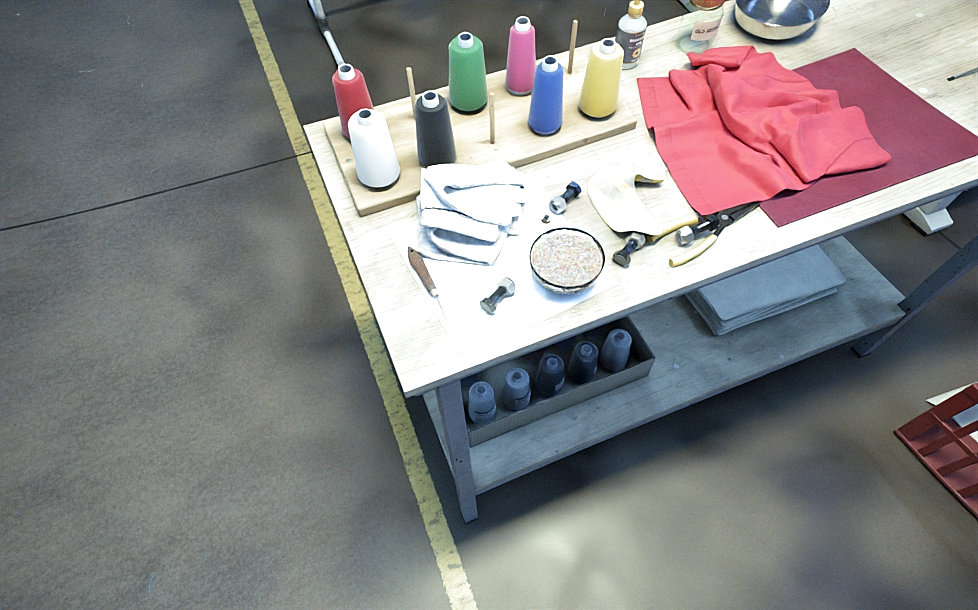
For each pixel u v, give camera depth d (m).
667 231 0.864
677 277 0.831
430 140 0.871
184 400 1.615
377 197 0.895
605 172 0.936
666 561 1.385
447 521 1.436
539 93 0.900
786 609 1.337
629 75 1.060
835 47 1.082
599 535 1.415
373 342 1.699
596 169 0.943
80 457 1.540
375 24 2.495
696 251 0.840
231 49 2.412
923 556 1.397
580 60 1.057
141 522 1.453
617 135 0.983
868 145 0.936
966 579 1.379
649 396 1.362
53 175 2.053
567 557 1.391
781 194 0.902
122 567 1.404
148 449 1.546
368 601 1.350
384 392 1.615
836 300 1.491
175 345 1.704
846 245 1.580
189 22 2.500
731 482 1.478
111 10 2.528
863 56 1.060
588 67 0.919
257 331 1.724
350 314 1.750
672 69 1.041
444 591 1.357
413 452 1.526
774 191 0.887
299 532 1.430
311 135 0.992
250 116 2.208
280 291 1.797
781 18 1.111
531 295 0.817
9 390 1.643
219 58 2.382
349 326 1.728
